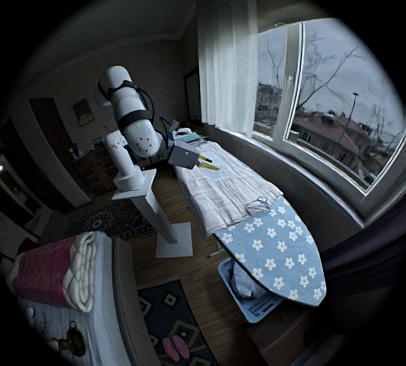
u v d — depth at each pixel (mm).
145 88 1313
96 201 1646
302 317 221
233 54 402
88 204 1592
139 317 474
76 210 1472
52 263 281
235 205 403
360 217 201
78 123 1085
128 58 833
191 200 438
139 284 773
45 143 604
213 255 995
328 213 361
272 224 330
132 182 465
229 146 1094
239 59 373
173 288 769
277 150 651
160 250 1049
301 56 196
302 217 505
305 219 489
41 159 650
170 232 919
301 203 528
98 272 426
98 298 305
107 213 1425
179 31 684
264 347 168
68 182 1122
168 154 311
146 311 580
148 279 822
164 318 551
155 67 1121
